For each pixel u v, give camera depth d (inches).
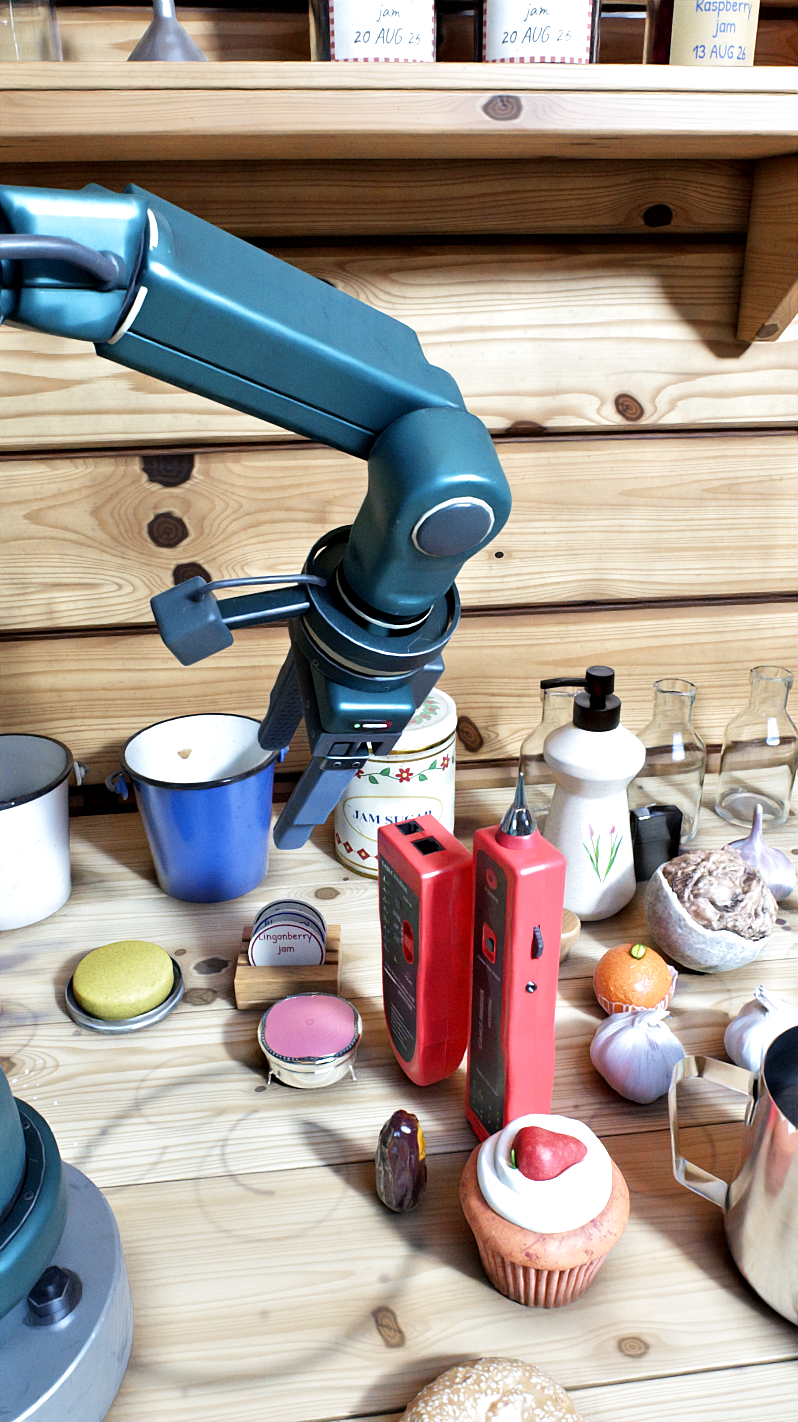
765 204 27.95
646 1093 21.64
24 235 10.58
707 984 25.86
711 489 32.39
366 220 28.02
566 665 34.38
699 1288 18.36
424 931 20.12
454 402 15.21
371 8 21.88
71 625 31.86
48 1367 15.29
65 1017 25.05
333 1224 19.70
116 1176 20.76
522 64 20.34
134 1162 21.08
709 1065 18.17
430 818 21.45
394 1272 18.76
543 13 21.94
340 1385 16.89
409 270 28.69
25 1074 23.34
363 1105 22.42
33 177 26.67
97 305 11.65
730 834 32.27
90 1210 17.80
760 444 32.01
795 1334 17.55
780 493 32.70
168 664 32.76
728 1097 22.45
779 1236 17.08
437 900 19.96
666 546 33.02
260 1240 19.40
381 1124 21.93
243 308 12.88
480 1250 18.30
